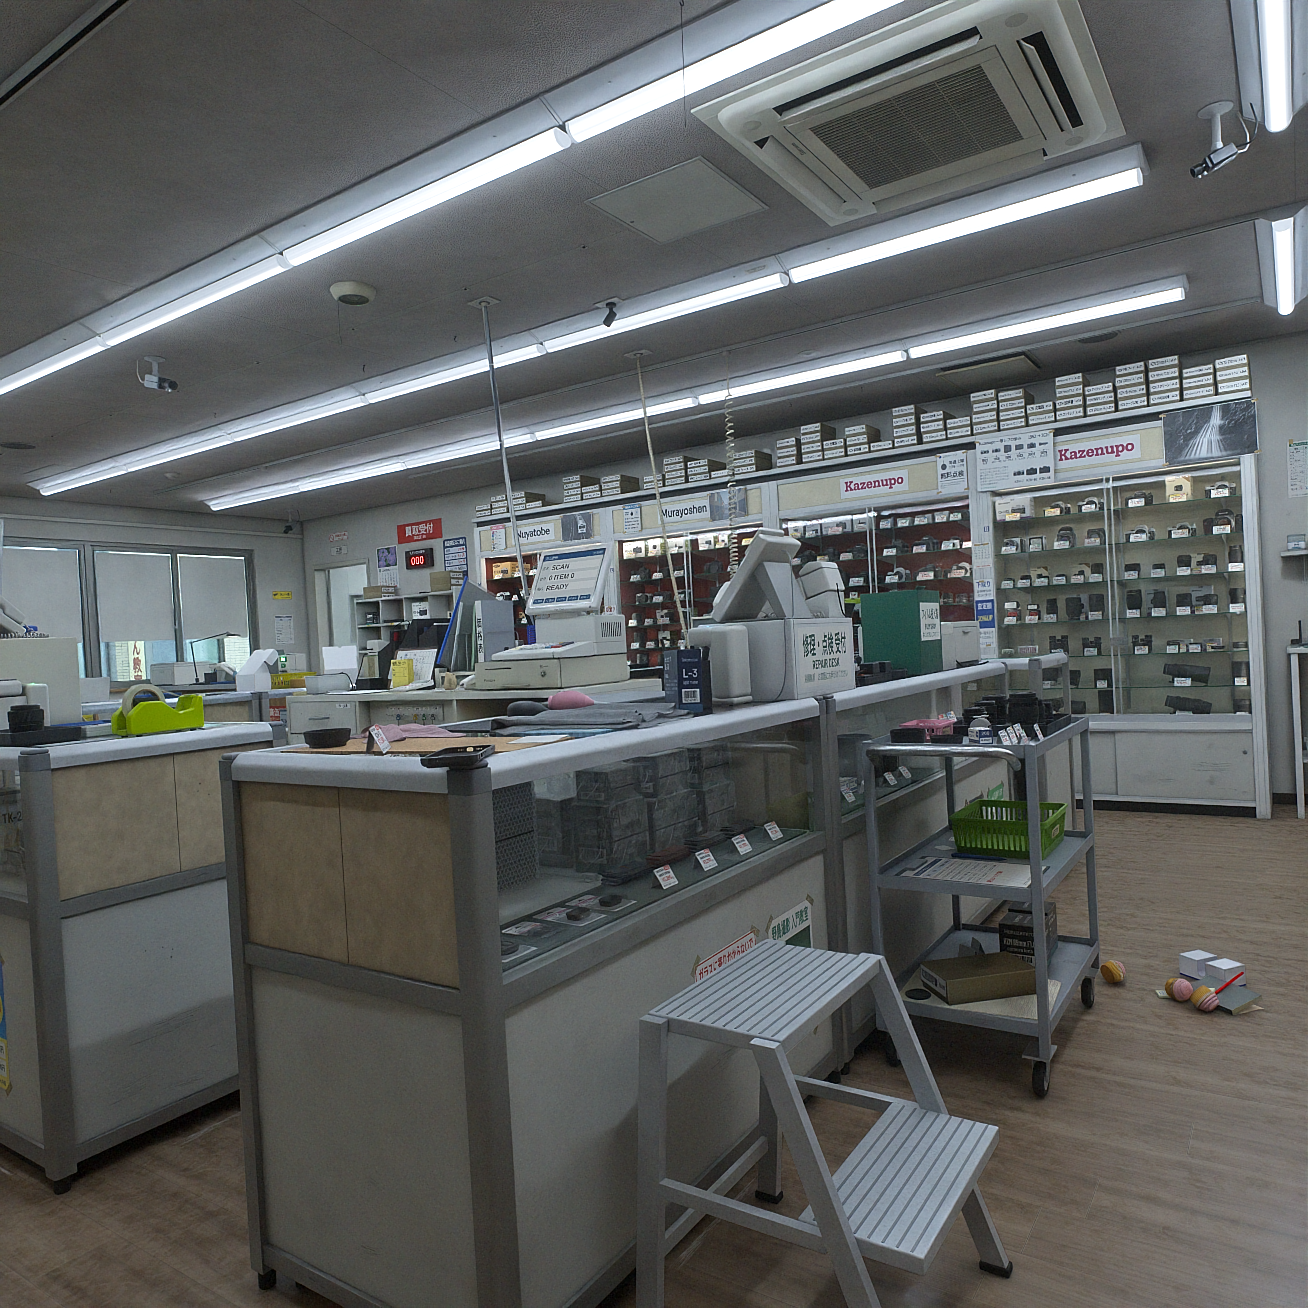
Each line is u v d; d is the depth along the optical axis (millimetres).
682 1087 1707
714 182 3022
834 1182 1420
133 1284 1662
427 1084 1377
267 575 9503
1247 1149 1887
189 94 2409
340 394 5127
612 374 5119
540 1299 1379
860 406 6165
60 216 3013
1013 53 2372
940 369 5362
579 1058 1472
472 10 2152
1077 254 3794
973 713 2483
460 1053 1336
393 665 4200
